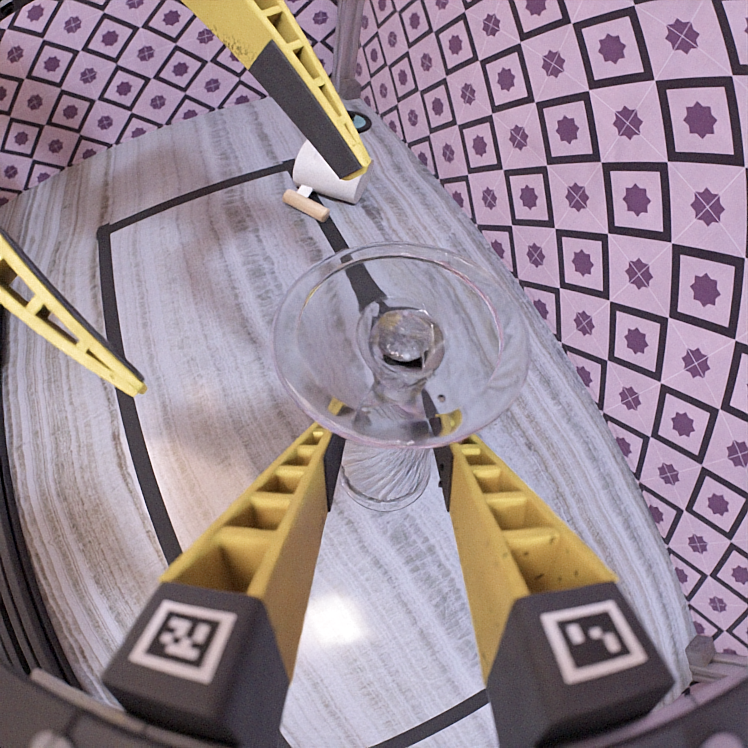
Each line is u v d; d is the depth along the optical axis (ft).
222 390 1.376
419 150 2.006
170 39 1.426
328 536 1.235
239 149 1.911
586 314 1.448
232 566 0.224
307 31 1.806
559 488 1.406
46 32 0.889
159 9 1.207
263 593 0.168
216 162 1.848
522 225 1.576
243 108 2.097
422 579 1.216
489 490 0.321
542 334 1.676
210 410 1.340
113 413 1.271
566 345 1.632
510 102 1.270
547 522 0.231
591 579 0.174
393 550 1.245
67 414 1.231
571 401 1.565
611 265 1.229
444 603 1.190
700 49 0.514
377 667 1.072
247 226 1.686
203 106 1.988
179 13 1.298
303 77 0.312
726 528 1.008
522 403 1.527
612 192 1.081
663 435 1.252
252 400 1.379
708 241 0.825
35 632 0.777
